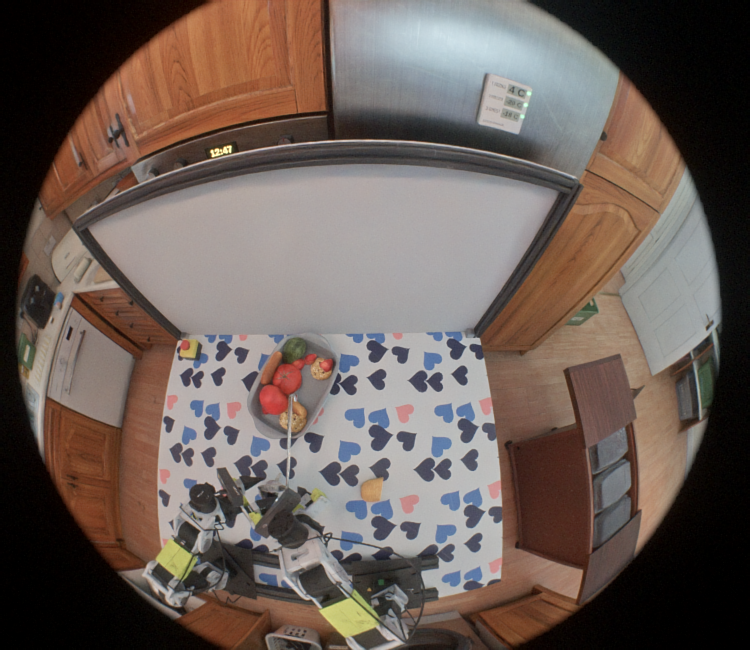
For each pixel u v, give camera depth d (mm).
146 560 809
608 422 759
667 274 1283
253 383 777
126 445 1264
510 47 227
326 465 736
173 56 224
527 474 1134
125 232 444
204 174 357
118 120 296
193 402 806
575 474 766
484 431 787
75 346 906
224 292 705
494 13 167
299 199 460
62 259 848
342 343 938
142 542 893
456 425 800
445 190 448
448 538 615
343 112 386
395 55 284
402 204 480
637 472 628
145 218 428
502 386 1599
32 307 559
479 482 703
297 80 366
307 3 206
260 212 477
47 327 722
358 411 823
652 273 1485
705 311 778
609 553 431
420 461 745
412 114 388
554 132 360
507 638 378
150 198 361
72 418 780
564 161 414
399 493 696
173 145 453
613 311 1926
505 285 701
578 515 665
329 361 850
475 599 887
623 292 1973
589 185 511
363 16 215
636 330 1797
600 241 691
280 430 752
